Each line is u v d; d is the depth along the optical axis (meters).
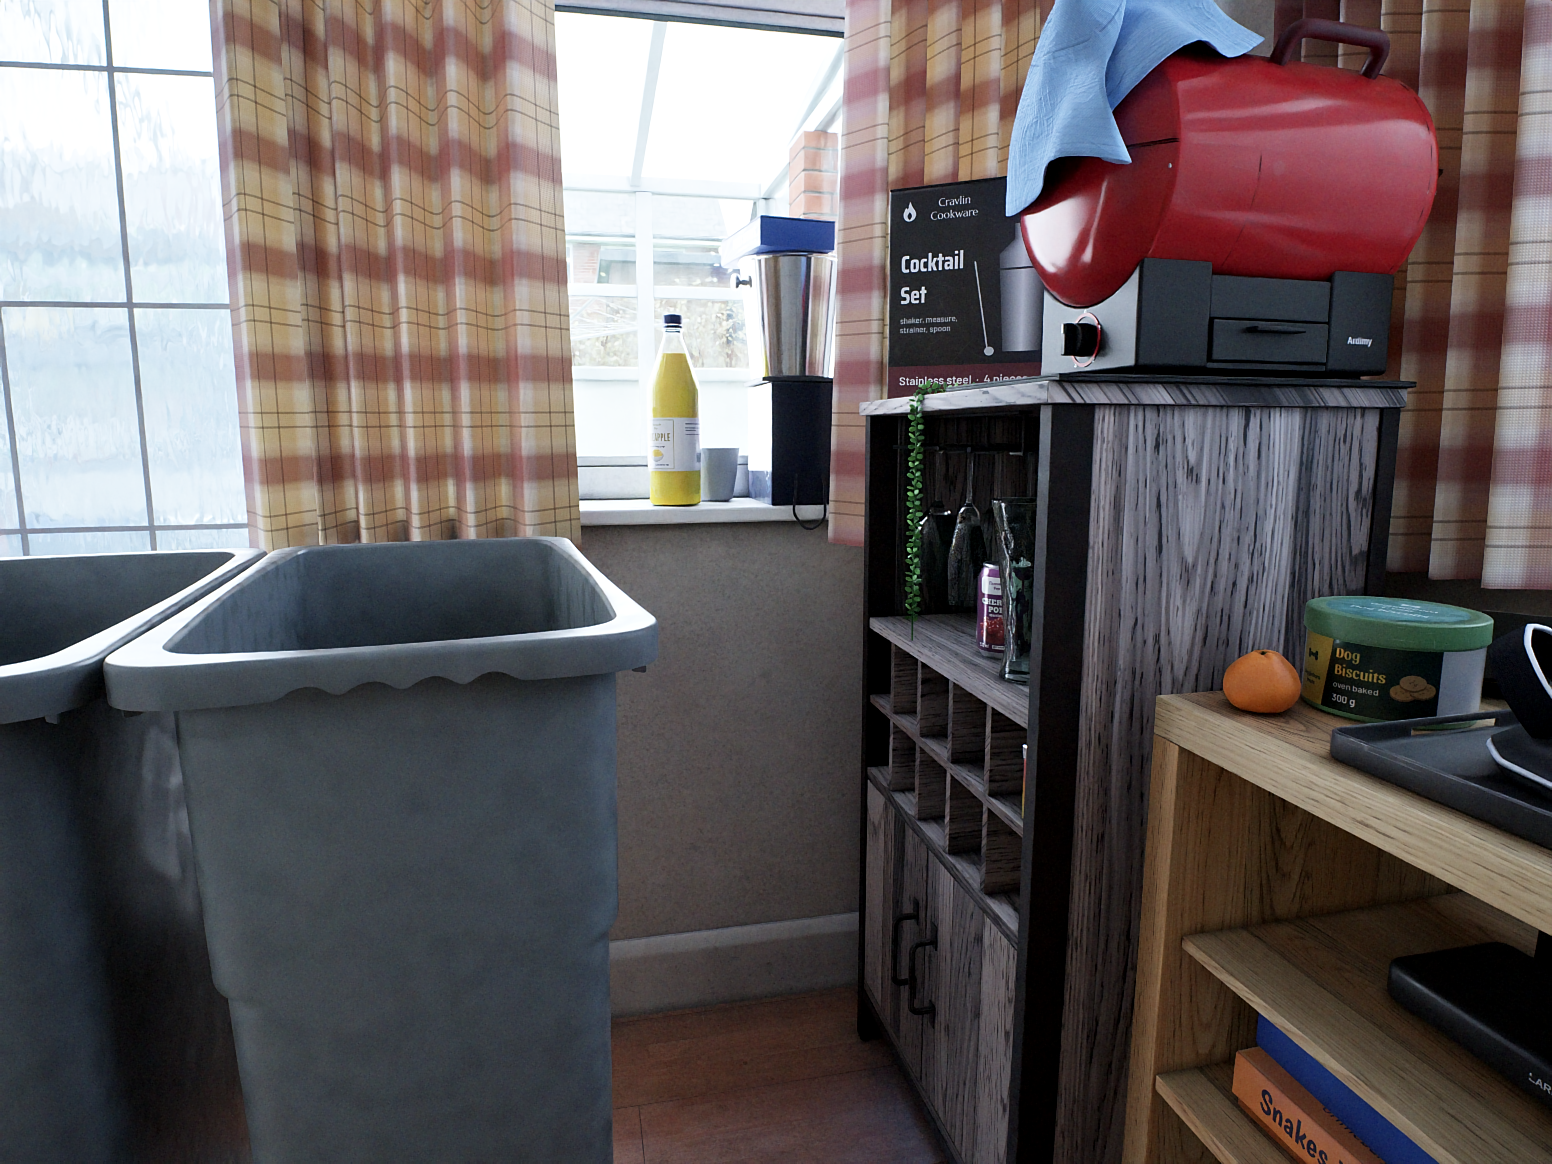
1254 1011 0.857
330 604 0.873
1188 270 0.833
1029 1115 0.917
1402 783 0.596
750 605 1.480
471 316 1.217
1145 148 0.781
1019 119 0.912
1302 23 0.808
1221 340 0.851
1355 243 0.855
